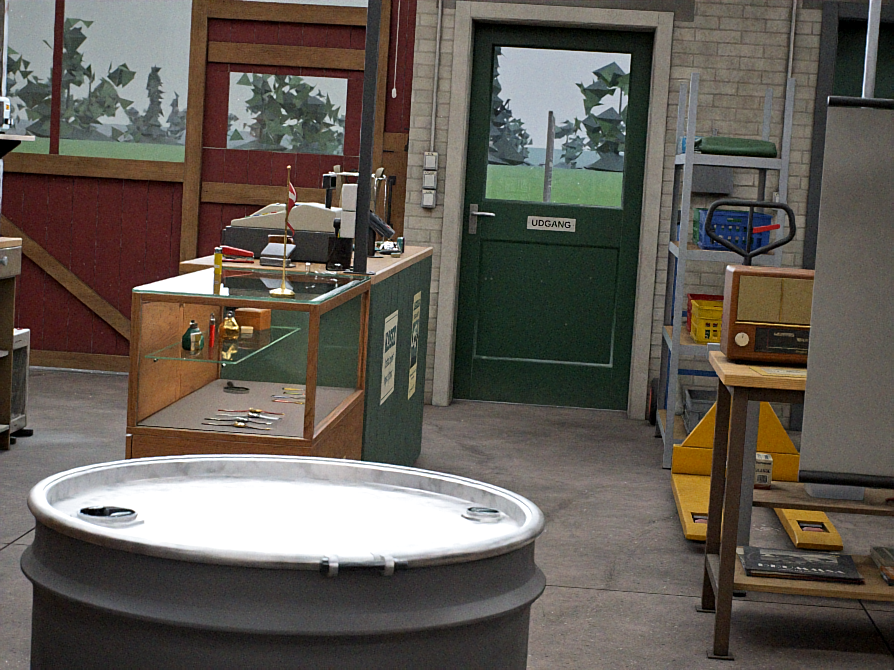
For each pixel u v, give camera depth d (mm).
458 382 9877
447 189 9517
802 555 5232
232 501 2310
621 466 7996
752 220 7560
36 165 9992
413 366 7350
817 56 9319
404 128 9751
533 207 9758
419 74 9485
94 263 10063
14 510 6257
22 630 4737
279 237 6068
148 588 1945
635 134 9679
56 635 2046
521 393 9856
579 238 9754
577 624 5157
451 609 1993
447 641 2000
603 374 9812
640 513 6910
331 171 9914
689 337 8313
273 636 1910
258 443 4660
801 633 5208
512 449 8291
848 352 2959
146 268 10043
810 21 9305
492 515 2281
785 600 5609
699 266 9465
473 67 9713
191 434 4670
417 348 7478
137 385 4672
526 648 2185
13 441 7594
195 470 2467
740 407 4819
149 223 10019
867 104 2916
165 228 10014
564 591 5552
